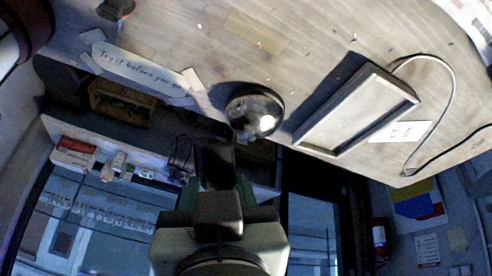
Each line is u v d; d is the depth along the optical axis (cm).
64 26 21.4
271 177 181.6
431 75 22.8
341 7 18.3
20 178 99.6
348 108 27.5
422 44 19.8
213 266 10.6
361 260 192.4
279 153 196.8
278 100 28.1
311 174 222.2
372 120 28.9
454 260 123.1
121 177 128.1
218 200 14.8
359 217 222.1
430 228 153.4
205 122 163.4
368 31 19.9
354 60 23.1
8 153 98.0
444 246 135.7
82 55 25.0
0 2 13.1
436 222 150.2
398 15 17.8
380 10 17.8
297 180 208.7
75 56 25.4
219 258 11.3
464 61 20.0
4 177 94.0
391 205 194.4
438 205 153.4
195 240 13.3
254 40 22.5
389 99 25.2
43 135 118.5
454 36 18.0
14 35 15.9
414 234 164.4
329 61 23.7
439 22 17.2
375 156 39.6
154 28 21.9
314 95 28.4
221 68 26.1
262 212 16.9
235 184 23.3
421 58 21.2
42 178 114.0
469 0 12.9
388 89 23.9
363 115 28.3
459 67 20.9
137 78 28.3
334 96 26.8
